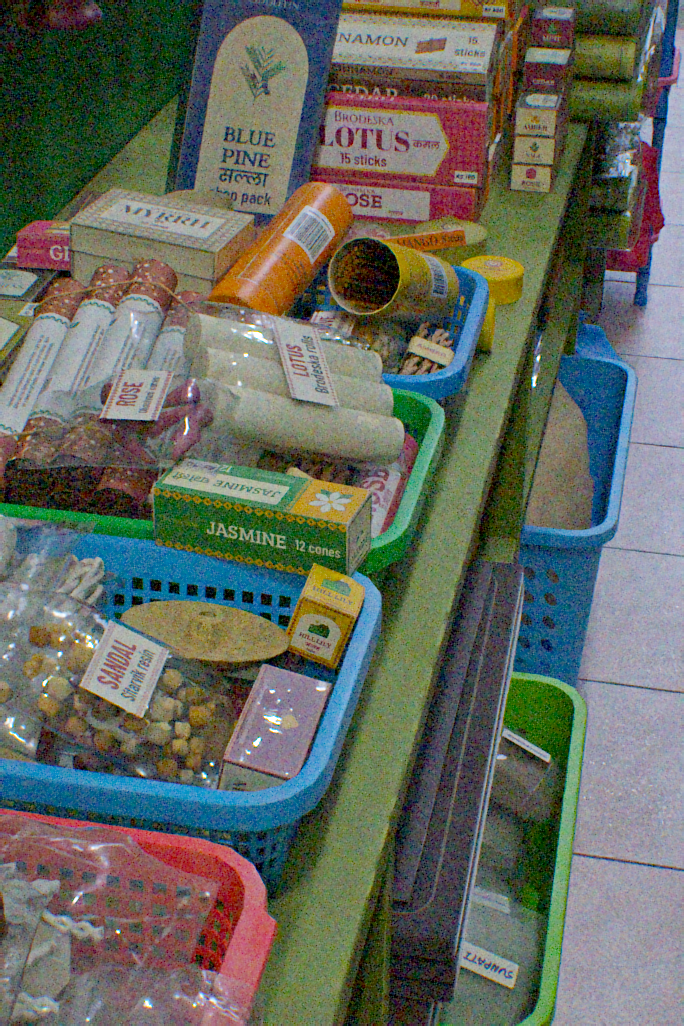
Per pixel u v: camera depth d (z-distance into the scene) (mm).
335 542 972
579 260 2378
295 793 825
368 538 1008
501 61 1754
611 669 2269
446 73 1654
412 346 1295
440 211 1694
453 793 1221
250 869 782
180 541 1009
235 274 1283
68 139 1739
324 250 1354
